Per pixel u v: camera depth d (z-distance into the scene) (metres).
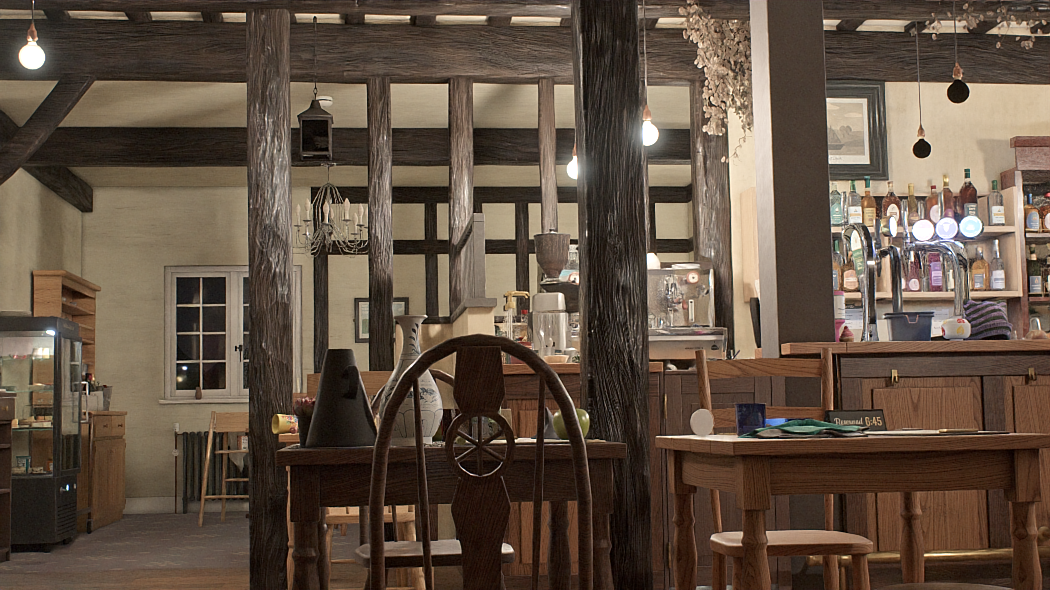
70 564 7.801
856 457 2.883
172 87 8.547
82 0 6.501
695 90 7.858
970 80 8.022
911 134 7.975
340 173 11.684
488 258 12.434
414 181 12.154
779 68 5.880
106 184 12.011
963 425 5.794
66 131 9.630
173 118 9.428
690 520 3.409
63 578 7.112
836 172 7.869
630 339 4.089
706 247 7.767
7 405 7.951
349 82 7.765
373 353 7.531
